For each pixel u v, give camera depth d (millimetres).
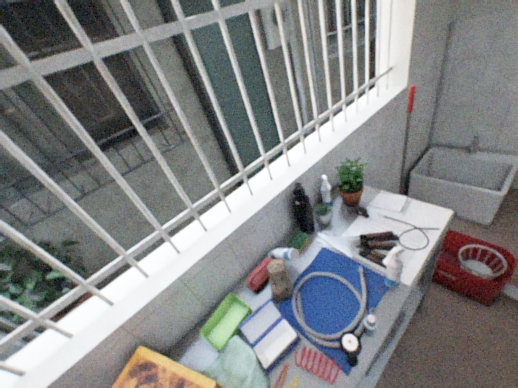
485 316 1295
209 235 843
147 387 593
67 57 483
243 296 884
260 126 3073
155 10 1971
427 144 2160
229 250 847
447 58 1726
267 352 704
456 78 1755
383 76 1506
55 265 579
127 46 543
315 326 729
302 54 3226
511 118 1662
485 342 1210
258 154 3203
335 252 921
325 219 1017
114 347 658
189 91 2364
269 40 2732
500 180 1814
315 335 689
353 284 800
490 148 1853
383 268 814
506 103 1636
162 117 2336
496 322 1261
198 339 803
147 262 823
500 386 1076
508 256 1297
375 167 1510
